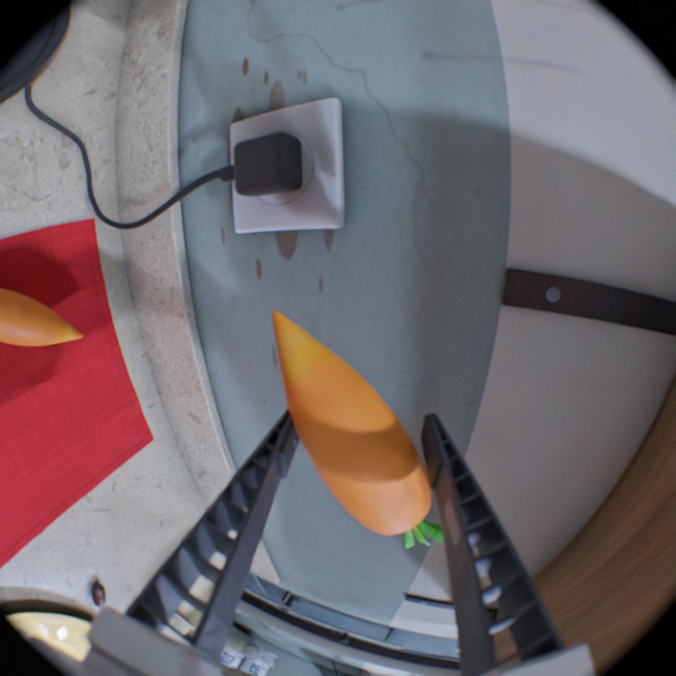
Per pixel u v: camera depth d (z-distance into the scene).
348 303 0.199
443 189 0.147
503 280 0.153
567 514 0.187
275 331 0.114
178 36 0.146
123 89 0.181
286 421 0.116
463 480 0.086
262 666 1.264
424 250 0.166
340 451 0.101
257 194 0.162
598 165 0.102
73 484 0.213
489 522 0.068
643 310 0.113
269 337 0.237
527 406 0.174
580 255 0.127
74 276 0.211
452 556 0.067
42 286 0.180
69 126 0.156
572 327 0.144
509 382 0.174
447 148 0.137
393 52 0.120
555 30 0.073
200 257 0.235
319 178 0.162
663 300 0.104
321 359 0.109
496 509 0.216
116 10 0.121
